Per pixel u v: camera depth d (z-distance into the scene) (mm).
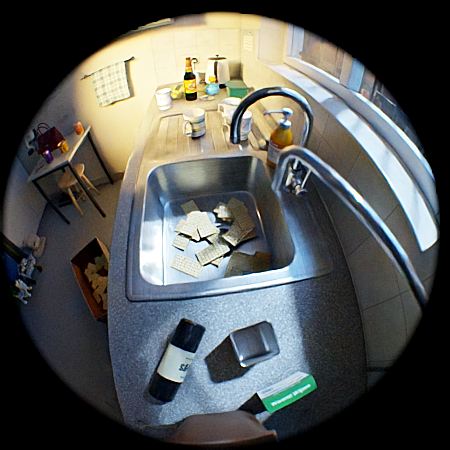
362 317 364
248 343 362
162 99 808
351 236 426
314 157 170
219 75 933
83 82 870
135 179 601
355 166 365
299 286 424
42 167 1016
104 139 1428
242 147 674
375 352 284
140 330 377
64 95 880
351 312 380
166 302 412
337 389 280
